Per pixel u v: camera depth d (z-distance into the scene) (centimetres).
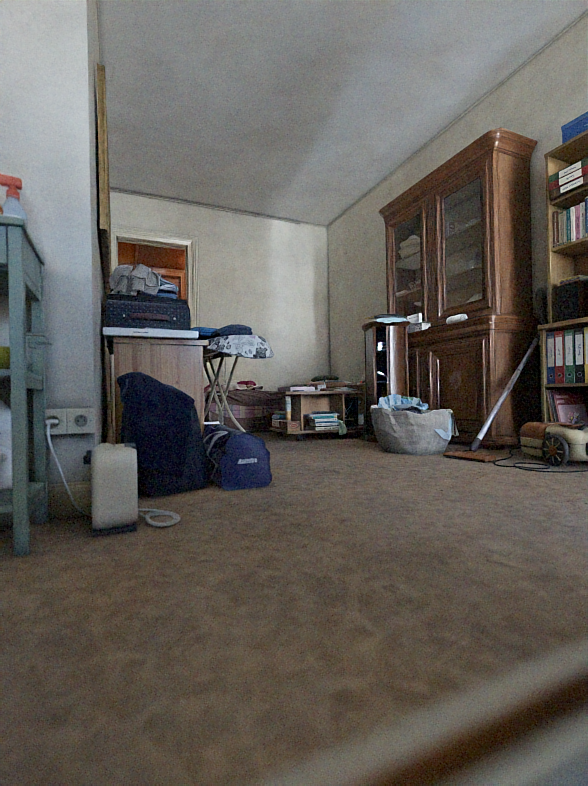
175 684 53.9
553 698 10.1
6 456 106.2
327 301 568.2
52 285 132.0
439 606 72.2
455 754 8.7
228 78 301.4
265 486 171.2
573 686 10.4
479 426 276.8
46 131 131.7
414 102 330.2
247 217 520.2
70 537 112.5
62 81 133.8
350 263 515.3
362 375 494.7
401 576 84.3
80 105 135.9
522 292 284.9
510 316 270.4
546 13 254.6
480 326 273.6
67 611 73.1
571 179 236.5
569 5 249.7
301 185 456.9
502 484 166.0
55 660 59.4
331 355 565.3
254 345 245.7
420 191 339.0
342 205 507.2
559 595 75.2
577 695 10.4
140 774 41.1
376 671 55.6
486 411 271.4
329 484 172.6
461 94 322.4
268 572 87.6
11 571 90.8
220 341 249.7
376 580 82.8
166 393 173.6
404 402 307.5
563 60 268.1
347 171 430.2
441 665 56.6
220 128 357.2
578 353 232.1
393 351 315.7
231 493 160.1
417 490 158.7
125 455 115.5
